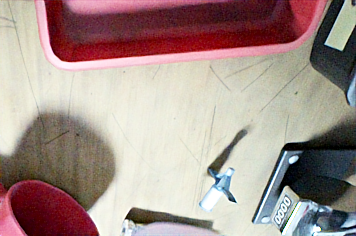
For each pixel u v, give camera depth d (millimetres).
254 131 243
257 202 288
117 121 233
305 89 225
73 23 189
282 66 214
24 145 241
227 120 237
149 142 245
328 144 254
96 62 179
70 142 242
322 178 256
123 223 292
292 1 181
